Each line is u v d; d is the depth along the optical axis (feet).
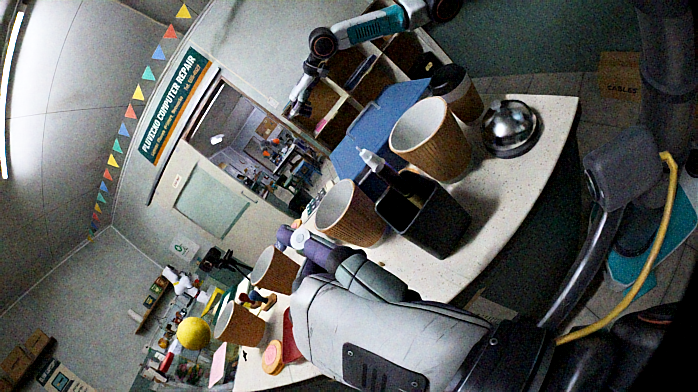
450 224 0.569
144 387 2.161
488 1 2.522
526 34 2.306
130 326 3.964
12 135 1.309
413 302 0.203
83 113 3.326
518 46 2.698
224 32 5.673
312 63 1.481
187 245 6.827
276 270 1.128
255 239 7.036
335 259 0.329
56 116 2.469
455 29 3.943
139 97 4.200
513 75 3.391
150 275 6.625
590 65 1.265
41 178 2.396
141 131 6.178
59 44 1.811
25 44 1.053
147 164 6.444
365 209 0.908
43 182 2.489
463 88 0.748
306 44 5.878
